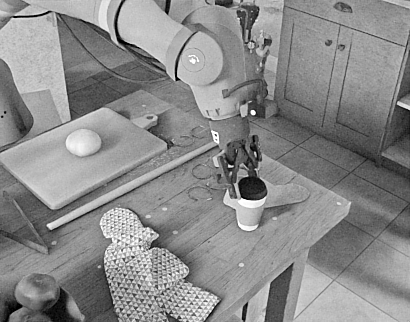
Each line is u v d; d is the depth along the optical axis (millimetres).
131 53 972
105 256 1002
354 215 2282
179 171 1246
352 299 1901
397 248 2121
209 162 1279
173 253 1028
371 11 2216
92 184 1171
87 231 1072
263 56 2714
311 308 1865
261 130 2829
